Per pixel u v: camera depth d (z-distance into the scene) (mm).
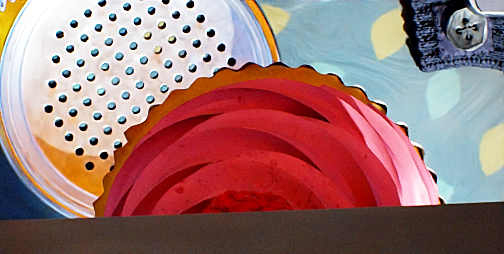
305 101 225
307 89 227
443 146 453
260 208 188
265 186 203
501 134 454
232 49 445
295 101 223
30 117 444
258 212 145
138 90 447
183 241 135
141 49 446
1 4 414
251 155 209
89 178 446
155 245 134
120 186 230
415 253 127
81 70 445
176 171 213
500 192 455
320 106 225
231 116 219
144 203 214
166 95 447
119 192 230
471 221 137
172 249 132
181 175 213
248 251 130
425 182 226
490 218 138
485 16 433
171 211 205
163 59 446
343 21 449
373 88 451
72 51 446
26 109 443
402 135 227
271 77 230
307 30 448
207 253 130
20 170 419
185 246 133
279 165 207
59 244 135
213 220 142
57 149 445
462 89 452
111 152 447
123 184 230
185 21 444
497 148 454
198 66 446
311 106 224
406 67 451
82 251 132
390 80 451
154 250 132
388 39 450
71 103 446
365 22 449
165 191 214
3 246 135
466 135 453
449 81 452
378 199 213
